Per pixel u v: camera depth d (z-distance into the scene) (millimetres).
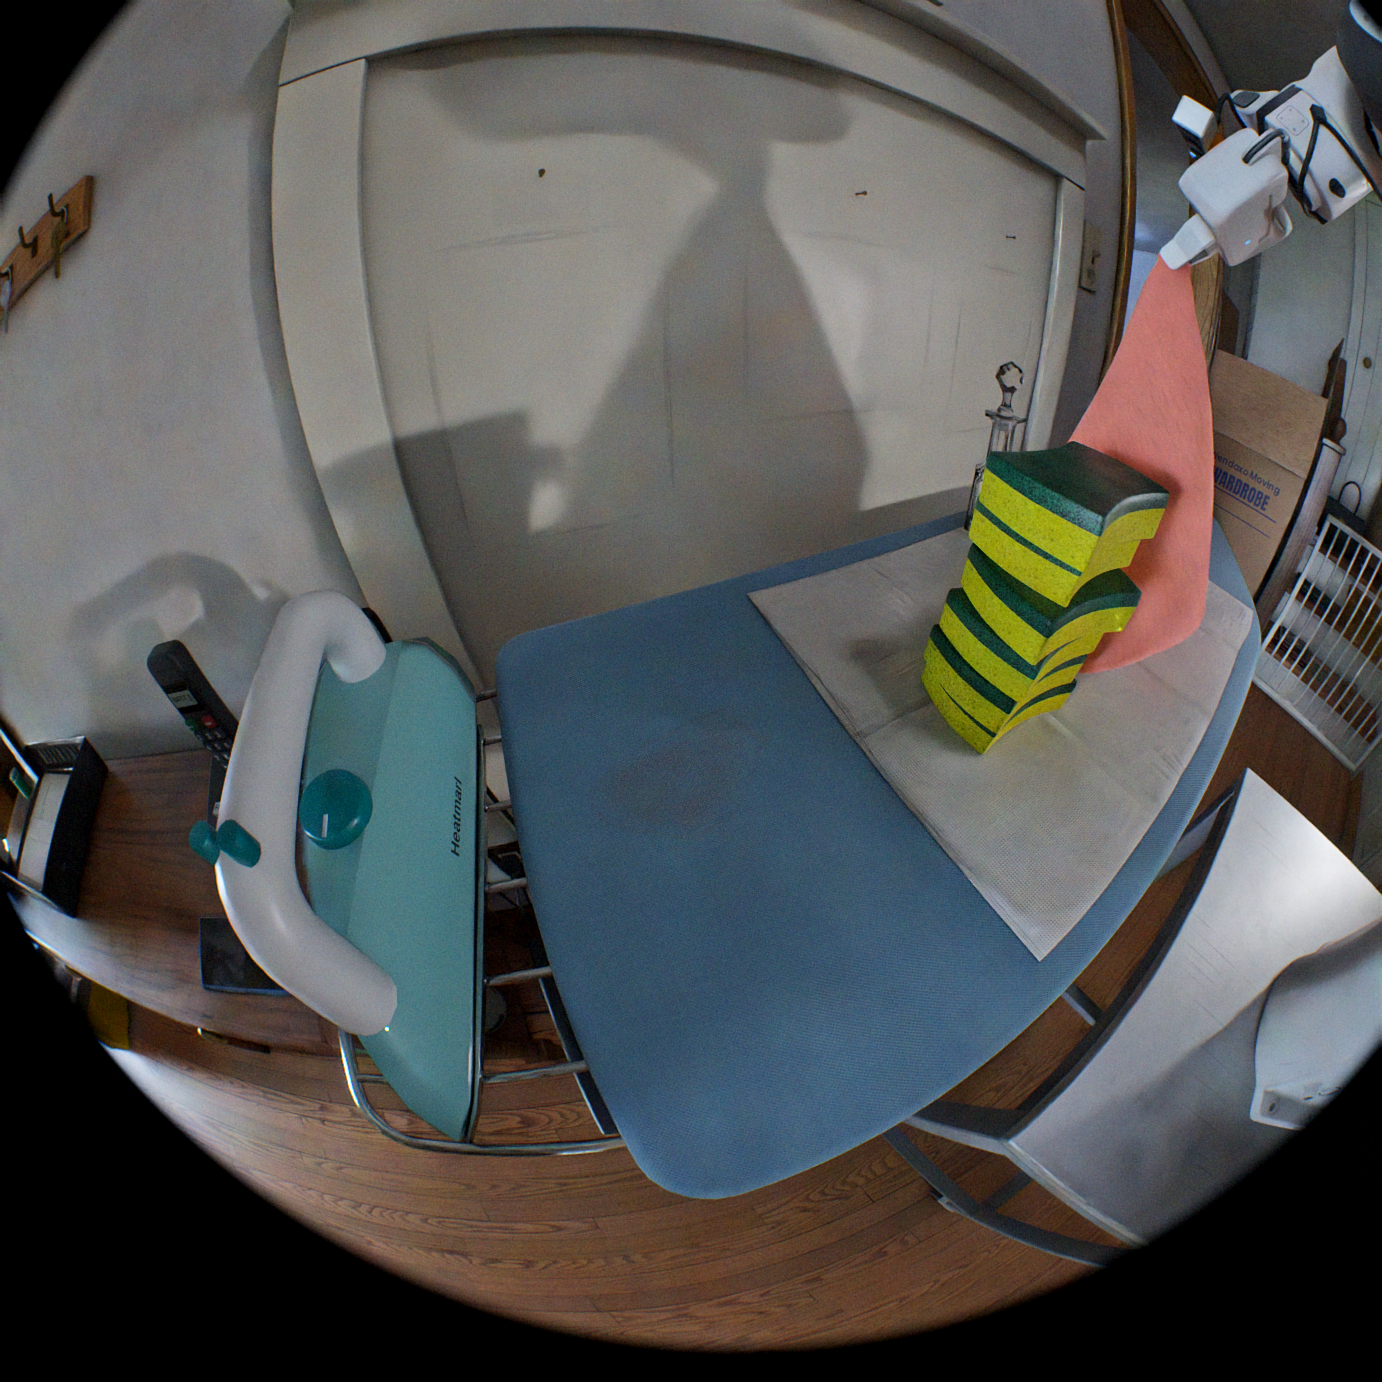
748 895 180
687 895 179
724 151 288
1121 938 584
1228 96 97
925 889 176
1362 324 651
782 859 196
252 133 119
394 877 126
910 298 427
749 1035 120
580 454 364
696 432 401
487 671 415
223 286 168
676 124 263
